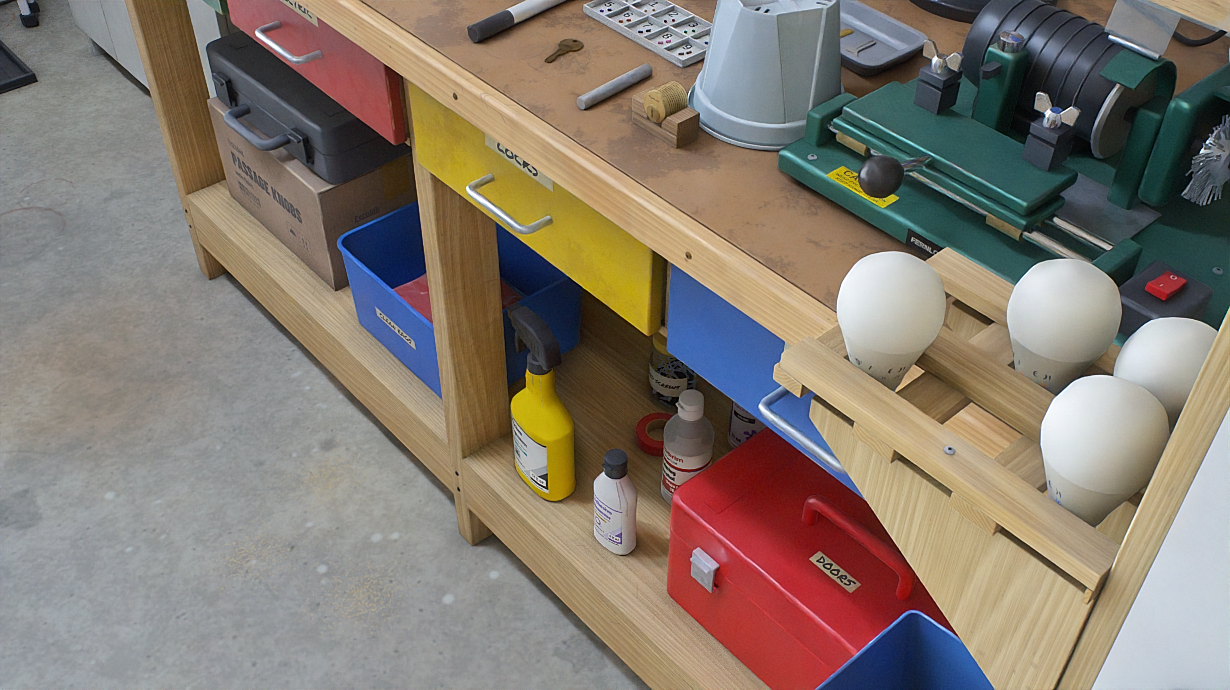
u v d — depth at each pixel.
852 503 1.451
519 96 1.149
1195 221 0.964
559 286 1.807
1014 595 0.659
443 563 1.863
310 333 2.024
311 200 1.918
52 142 2.704
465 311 1.588
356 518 1.926
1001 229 0.925
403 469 2.003
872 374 0.701
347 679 1.712
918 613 0.966
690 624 1.548
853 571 1.377
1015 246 0.937
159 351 2.206
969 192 0.929
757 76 1.056
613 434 1.791
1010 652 0.684
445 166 1.343
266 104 1.939
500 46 1.219
